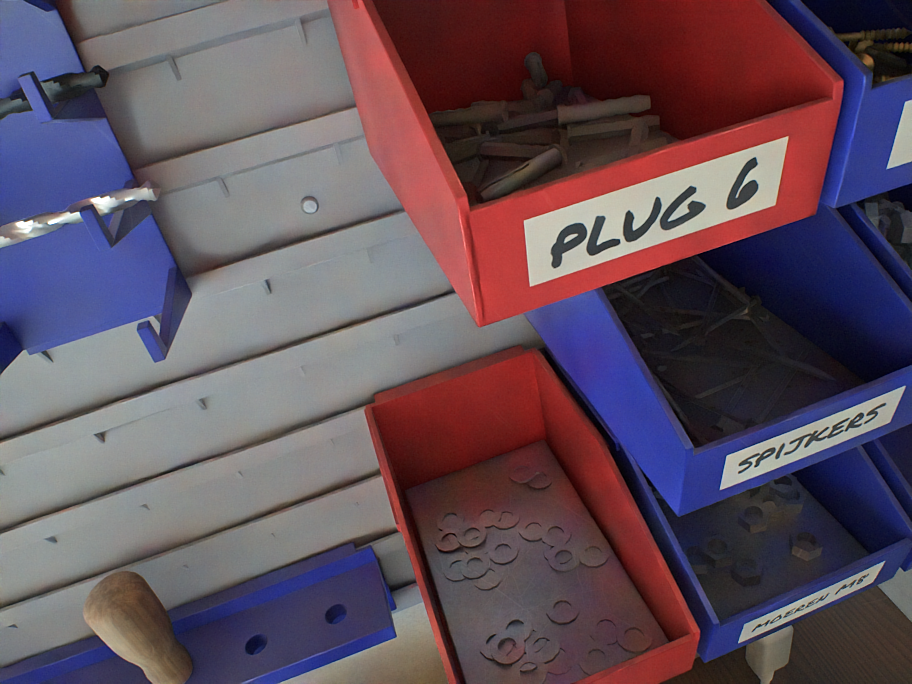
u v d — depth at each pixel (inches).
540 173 7.83
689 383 11.39
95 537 15.00
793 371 11.00
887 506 11.88
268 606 16.65
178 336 13.22
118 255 11.66
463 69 11.74
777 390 10.71
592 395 11.61
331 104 11.88
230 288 12.68
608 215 6.62
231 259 12.75
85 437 13.73
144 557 15.66
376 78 8.26
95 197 9.71
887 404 9.45
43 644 16.11
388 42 7.08
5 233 9.55
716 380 11.33
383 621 15.70
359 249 13.01
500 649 12.49
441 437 15.74
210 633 16.33
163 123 11.28
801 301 11.71
